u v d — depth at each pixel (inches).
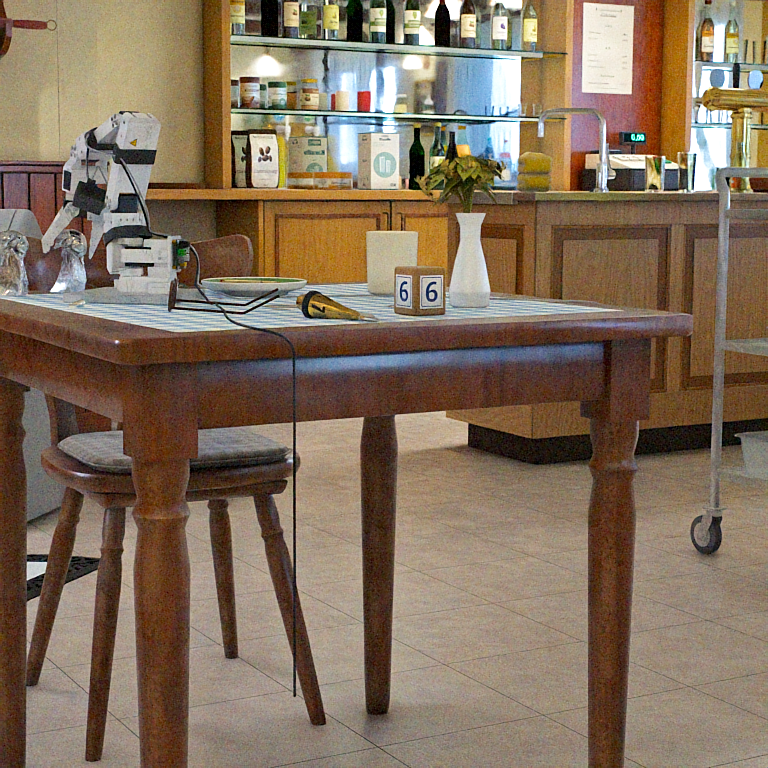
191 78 257.20
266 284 90.06
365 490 105.17
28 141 219.40
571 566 149.56
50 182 220.91
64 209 91.31
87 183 88.82
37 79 219.04
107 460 98.83
